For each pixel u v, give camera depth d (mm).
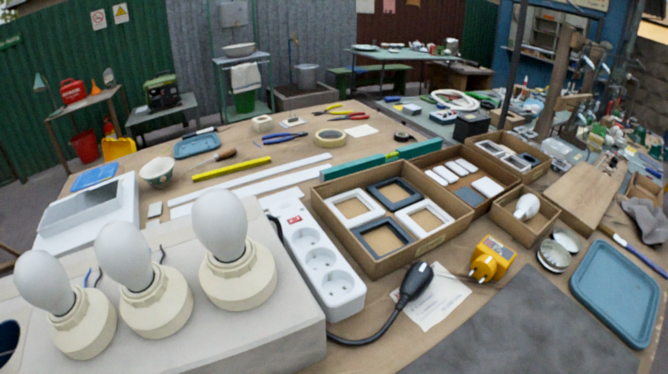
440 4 3750
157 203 607
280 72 3296
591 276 337
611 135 1159
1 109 1637
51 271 140
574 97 743
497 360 258
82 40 1882
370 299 348
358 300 315
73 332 154
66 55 1855
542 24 4278
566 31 574
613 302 289
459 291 350
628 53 1571
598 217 419
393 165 549
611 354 225
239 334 206
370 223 446
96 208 499
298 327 217
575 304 300
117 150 1953
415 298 324
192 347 191
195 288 240
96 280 226
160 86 2112
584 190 498
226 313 221
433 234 386
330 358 283
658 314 250
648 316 246
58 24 1646
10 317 168
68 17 1674
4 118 1697
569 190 498
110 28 2003
